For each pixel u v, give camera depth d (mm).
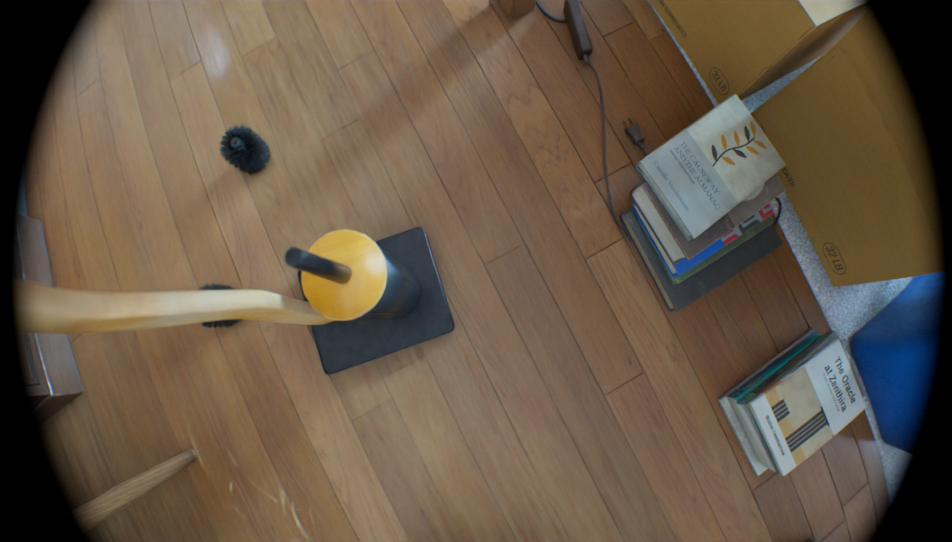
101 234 742
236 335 719
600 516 682
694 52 743
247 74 774
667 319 718
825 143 602
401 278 523
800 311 717
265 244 737
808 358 634
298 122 762
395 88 767
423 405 704
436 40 778
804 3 494
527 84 766
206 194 748
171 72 778
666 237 627
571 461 693
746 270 726
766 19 563
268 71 775
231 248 736
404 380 709
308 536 681
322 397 707
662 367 708
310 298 431
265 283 729
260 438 700
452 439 698
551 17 775
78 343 719
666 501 683
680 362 709
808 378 621
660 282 701
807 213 705
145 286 730
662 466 690
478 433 699
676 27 752
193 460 690
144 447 697
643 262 722
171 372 712
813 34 531
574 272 727
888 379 616
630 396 703
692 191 586
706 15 669
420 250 704
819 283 716
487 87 766
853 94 514
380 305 456
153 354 716
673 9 733
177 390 709
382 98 765
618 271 727
